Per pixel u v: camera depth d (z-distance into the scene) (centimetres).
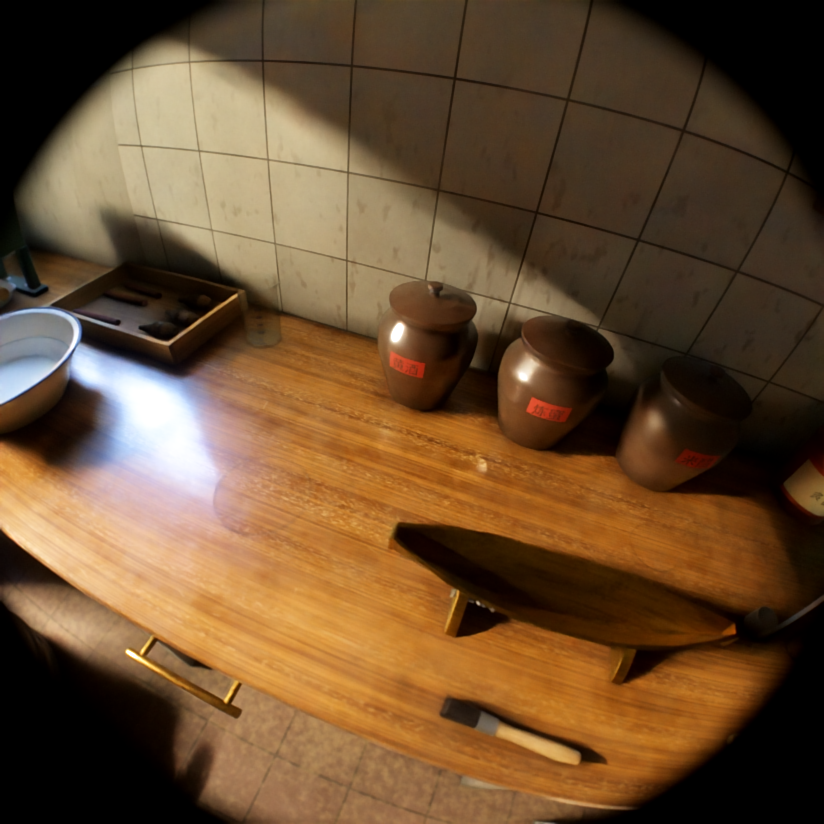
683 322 59.0
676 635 37.9
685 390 49.2
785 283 50.0
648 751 34.0
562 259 59.3
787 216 44.8
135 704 89.9
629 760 33.4
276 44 50.9
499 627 42.7
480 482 57.1
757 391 61.3
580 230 55.8
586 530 53.2
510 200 56.3
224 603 40.9
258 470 54.0
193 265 83.1
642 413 53.9
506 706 36.9
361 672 37.9
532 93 46.8
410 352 56.2
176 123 63.1
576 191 52.7
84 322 67.7
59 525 43.7
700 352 60.9
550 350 51.7
